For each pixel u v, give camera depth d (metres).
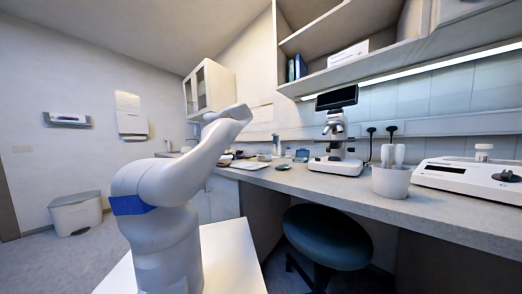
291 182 0.368
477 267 0.232
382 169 0.257
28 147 1.056
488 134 0.418
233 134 0.323
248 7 0.993
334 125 0.462
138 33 1.203
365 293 0.611
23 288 0.667
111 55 1.411
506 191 0.212
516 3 0.259
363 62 0.454
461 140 0.481
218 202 0.673
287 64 0.763
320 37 0.620
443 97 0.498
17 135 1.025
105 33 1.193
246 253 0.288
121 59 1.473
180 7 0.981
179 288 0.169
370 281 0.663
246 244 0.314
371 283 0.653
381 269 0.681
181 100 1.998
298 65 0.692
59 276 0.727
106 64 1.385
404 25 0.462
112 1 0.926
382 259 0.678
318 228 0.467
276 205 0.819
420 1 0.349
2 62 0.972
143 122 1.556
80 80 1.256
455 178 0.263
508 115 0.392
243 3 0.963
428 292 0.367
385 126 0.574
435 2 0.317
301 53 0.733
